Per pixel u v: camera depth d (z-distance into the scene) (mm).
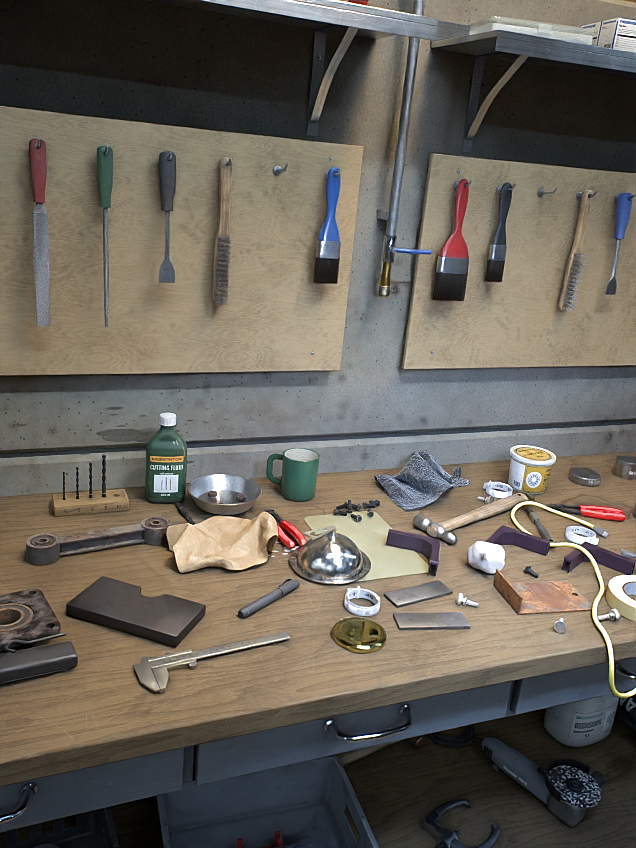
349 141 1587
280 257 1576
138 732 977
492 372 1917
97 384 1560
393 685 1112
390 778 1843
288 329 1636
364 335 1749
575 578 1456
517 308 1837
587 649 1245
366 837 1545
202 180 1469
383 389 1816
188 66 1428
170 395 1625
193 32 1413
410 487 1777
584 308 1912
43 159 1323
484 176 1688
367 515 1622
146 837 1630
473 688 1177
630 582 1407
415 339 1761
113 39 1369
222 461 1721
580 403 2059
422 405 1872
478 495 1783
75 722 983
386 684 1109
